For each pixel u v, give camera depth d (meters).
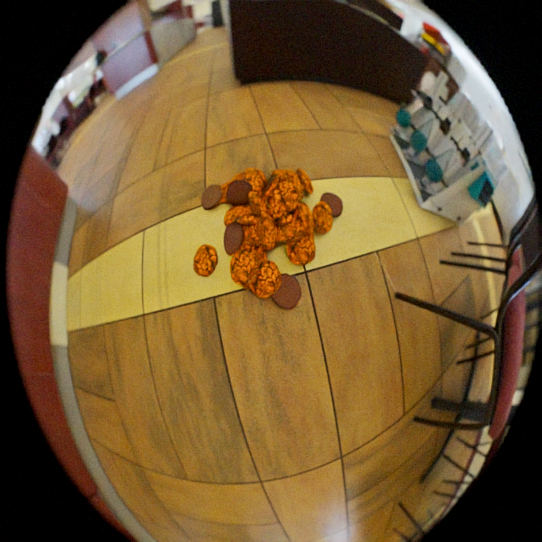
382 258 0.539
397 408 0.407
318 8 0.291
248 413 0.412
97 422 0.296
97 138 0.827
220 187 0.543
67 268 0.467
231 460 0.363
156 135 0.690
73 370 0.337
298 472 0.357
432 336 0.470
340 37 0.479
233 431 0.394
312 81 0.869
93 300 0.454
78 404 0.282
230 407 0.414
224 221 0.536
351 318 0.488
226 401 0.418
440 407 0.349
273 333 0.473
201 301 0.487
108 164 0.661
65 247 0.453
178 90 0.861
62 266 0.415
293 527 0.254
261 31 0.457
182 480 0.309
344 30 0.418
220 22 3.168
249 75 0.742
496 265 0.615
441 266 0.547
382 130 0.757
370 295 0.506
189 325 0.467
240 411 0.413
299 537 0.221
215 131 0.671
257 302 0.492
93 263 0.494
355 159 0.652
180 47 1.763
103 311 0.449
